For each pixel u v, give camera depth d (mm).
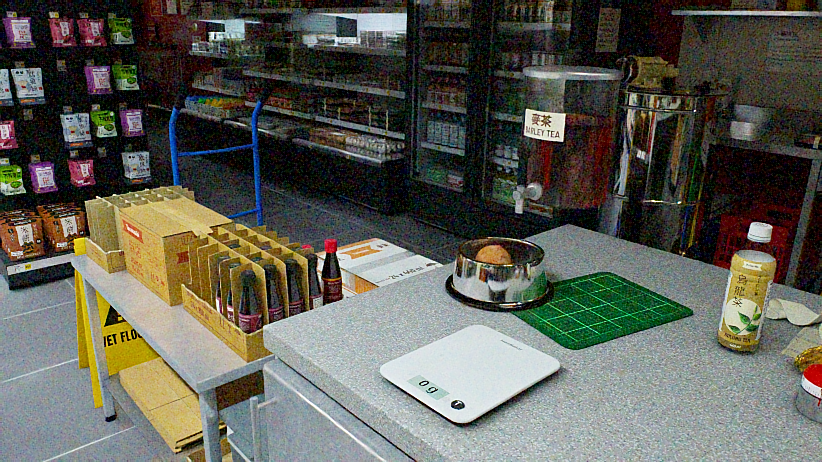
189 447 1792
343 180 4811
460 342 944
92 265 1932
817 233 3156
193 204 1890
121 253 1884
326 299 1613
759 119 3224
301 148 5135
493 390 822
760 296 922
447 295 1151
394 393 842
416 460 768
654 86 2536
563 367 915
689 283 1226
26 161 3366
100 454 2010
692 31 3418
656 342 992
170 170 5823
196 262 1578
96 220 1907
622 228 2639
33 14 3218
